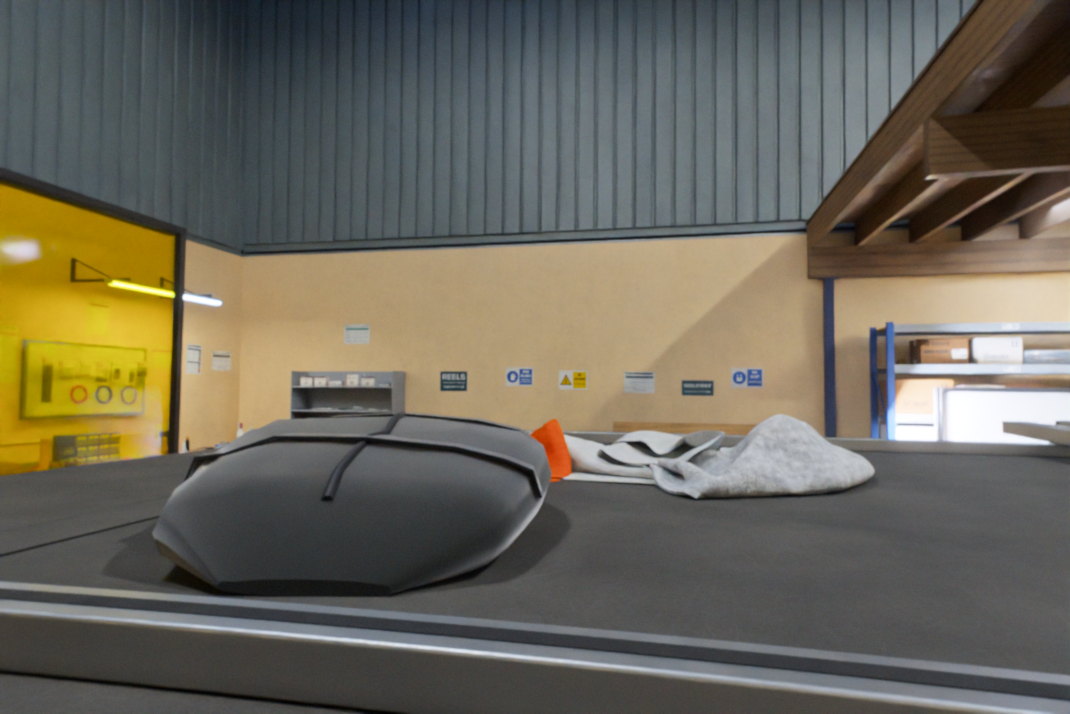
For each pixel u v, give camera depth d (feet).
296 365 23.234
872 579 1.183
